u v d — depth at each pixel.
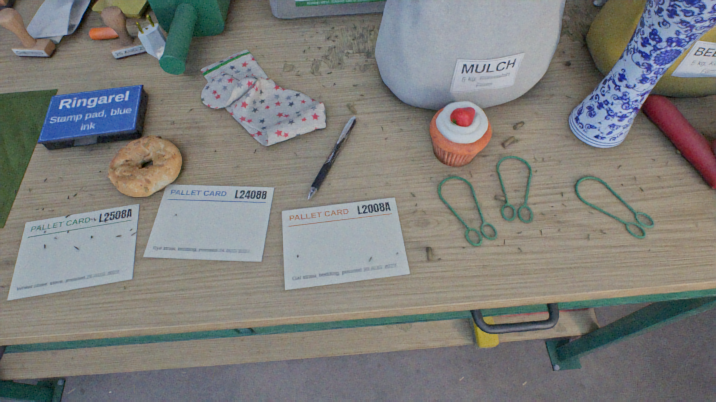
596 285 0.448
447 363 1.236
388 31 0.503
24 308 0.448
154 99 0.599
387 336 1.068
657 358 1.228
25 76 0.630
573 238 0.476
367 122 0.569
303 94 0.592
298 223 0.492
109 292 0.455
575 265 0.460
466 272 0.459
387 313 0.450
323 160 0.538
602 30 0.559
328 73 0.615
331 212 0.498
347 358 1.250
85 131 0.545
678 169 0.520
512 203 0.501
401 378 1.218
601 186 0.510
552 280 0.452
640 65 0.437
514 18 0.443
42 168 0.542
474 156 0.520
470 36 0.454
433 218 0.493
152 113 0.586
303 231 0.486
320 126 0.554
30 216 0.506
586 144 0.543
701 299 0.695
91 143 0.536
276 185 0.521
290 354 1.051
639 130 0.553
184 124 0.574
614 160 0.529
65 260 0.474
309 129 0.548
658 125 0.545
